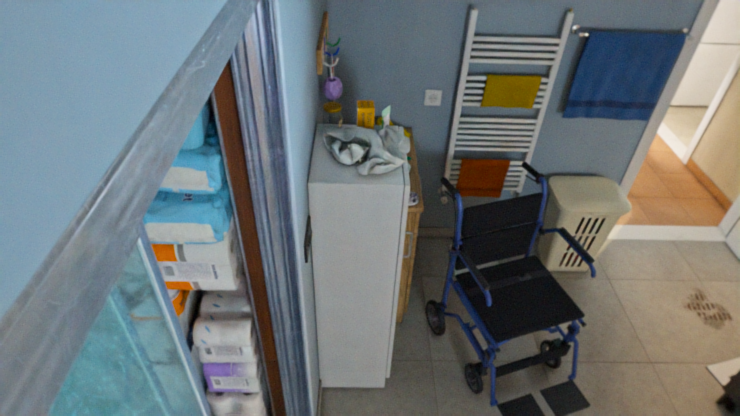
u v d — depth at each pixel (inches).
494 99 102.04
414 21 94.93
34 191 10.07
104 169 12.84
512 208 90.55
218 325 65.49
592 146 114.05
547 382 99.15
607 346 106.39
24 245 9.80
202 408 24.02
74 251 11.81
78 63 11.55
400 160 66.37
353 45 97.88
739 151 140.82
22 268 9.76
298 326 64.88
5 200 9.25
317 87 77.40
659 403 96.45
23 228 9.76
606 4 93.25
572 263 125.46
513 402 89.95
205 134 50.21
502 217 90.88
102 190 12.68
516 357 103.42
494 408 94.42
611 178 120.17
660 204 146.22
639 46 94.67
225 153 47.76
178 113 18.44
